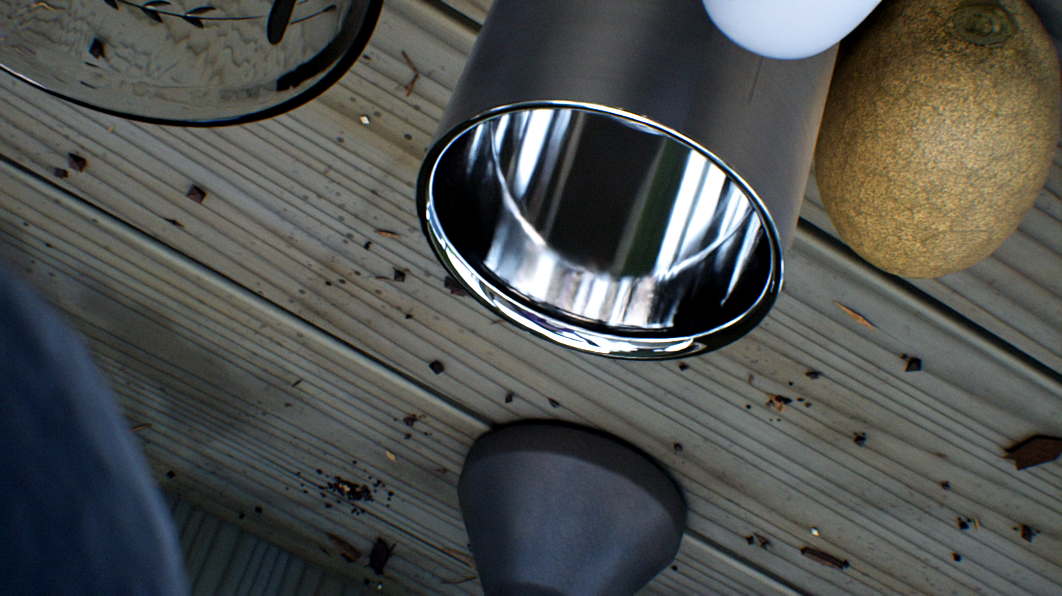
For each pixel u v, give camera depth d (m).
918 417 0.387
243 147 0.380
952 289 0.350
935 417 0.385
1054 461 0.386
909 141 0.262
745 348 0.385
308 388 0.451
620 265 0.234
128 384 0.476
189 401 0.474
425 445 0.457
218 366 0.455
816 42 0.151
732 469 0.425
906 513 0.418
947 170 0.262
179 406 0.478
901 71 0.264
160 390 0.474
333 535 0.512
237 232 0.406
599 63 0.195
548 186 0.238
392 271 0.400
